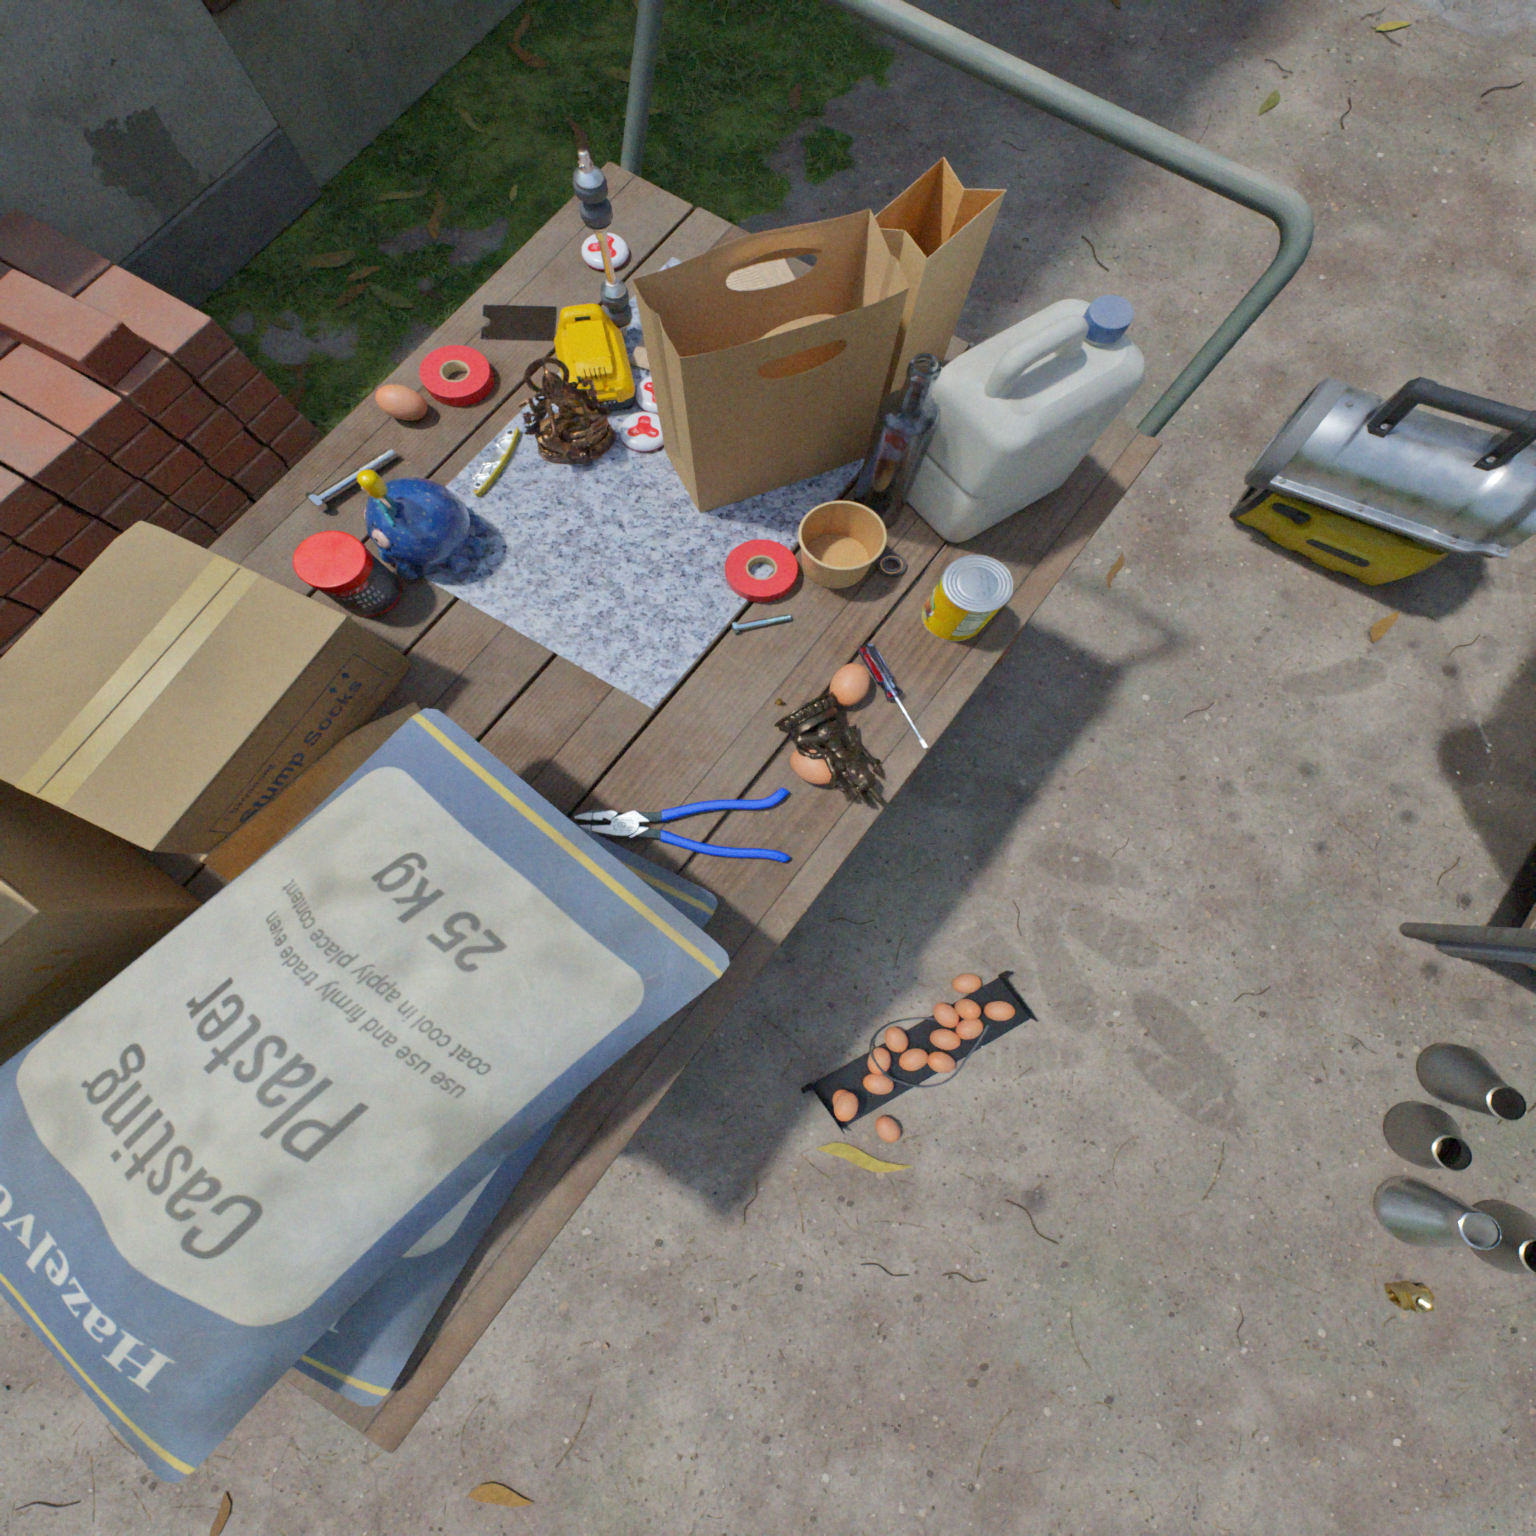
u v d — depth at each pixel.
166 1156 0.571
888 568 0.949
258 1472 1.366
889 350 0.782
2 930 0.645
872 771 0.896
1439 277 1.947
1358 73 2.071
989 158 1.993
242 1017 0.583
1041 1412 1.410
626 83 2.014
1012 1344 1.431
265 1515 1.353
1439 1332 1.455
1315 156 2.014
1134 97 2.041
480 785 0.699
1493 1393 1.437
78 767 0.714
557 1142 0.805
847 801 0.888
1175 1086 1.532
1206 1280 1.461
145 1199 0.569
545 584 0.932
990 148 2.000
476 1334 0.767
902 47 2.058
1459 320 1.922
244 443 1.579
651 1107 0.814
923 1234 1.465
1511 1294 1.471
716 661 0.919
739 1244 1.454
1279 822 1.649
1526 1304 1.469
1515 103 2.061
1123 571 1.762
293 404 1.793
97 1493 1.355
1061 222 1.958
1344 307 1.924
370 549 0.938
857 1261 1.453
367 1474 1.368
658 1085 0.819
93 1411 1.379
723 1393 1.404
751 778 0.891
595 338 0.931
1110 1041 1.547
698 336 0.801
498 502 0.954
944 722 0.910
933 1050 1.531
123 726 0.723
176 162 1.647
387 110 1.936
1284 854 1.634
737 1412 1.398
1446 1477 1.408
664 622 0.926
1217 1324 1.447
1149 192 1.982
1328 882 1.624
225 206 1.758
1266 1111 1.526
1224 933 1.597
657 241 1.042
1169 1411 1.416
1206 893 1.613
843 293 0.815
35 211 1.518
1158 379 1.871
